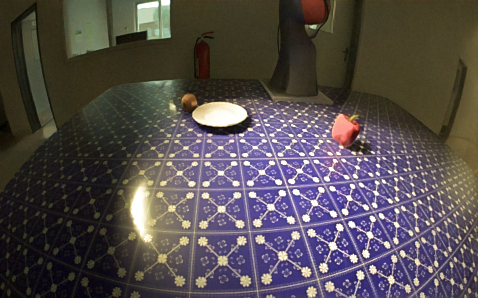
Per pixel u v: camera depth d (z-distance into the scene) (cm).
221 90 78.9
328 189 32.7
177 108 62.1
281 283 19.5
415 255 18.1
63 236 20.8
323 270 20.3
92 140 44.6
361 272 18.9
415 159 41.0
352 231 24.7
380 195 30.5
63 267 16.8
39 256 16.3
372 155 42.4
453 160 40.3
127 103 67.4
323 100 71.4
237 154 41.4
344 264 20.5
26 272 13.0
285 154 41.9
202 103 65.9
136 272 19.5
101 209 26.8
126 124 52.4
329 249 22.8
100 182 32.0
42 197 25.8
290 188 33.2
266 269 21.2
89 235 22.3
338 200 30.3
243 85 86.4
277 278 20.1
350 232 24.6
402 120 68.5
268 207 29.7
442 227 20.0
